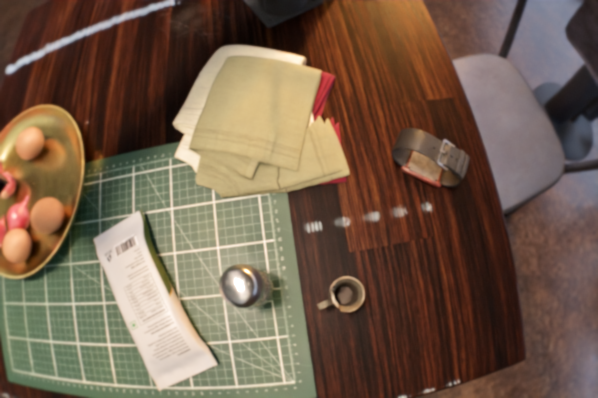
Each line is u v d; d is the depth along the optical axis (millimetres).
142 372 347
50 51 487
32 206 404
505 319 346
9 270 371
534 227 1114
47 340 357
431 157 346
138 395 339
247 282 284
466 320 350
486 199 384
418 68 433
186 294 369
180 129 410
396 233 379
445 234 376
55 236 391
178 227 389
